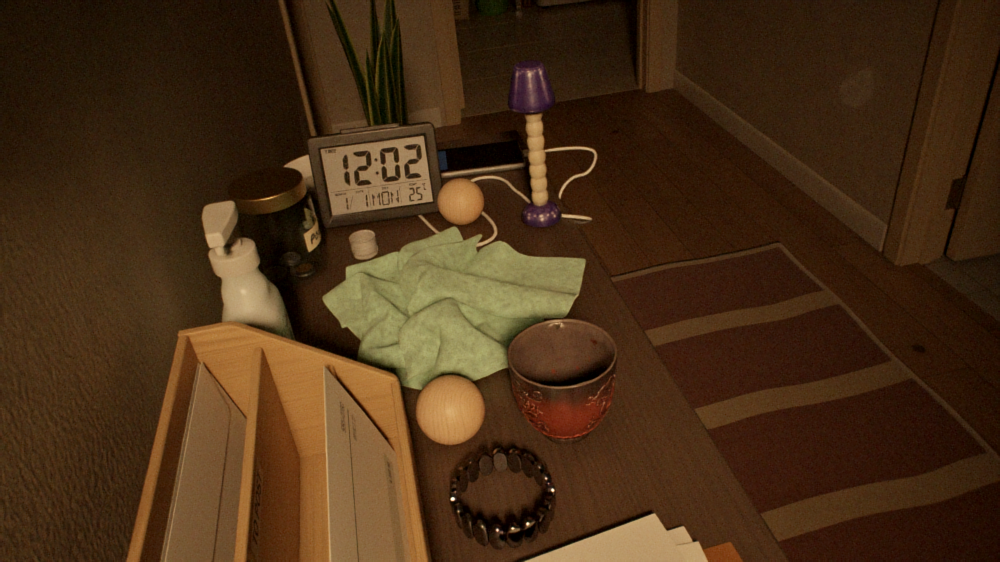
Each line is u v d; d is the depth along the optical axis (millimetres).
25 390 322
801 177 2460
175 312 553
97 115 472
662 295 2044
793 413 1644
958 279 2001
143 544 337
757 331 1886
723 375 1763
